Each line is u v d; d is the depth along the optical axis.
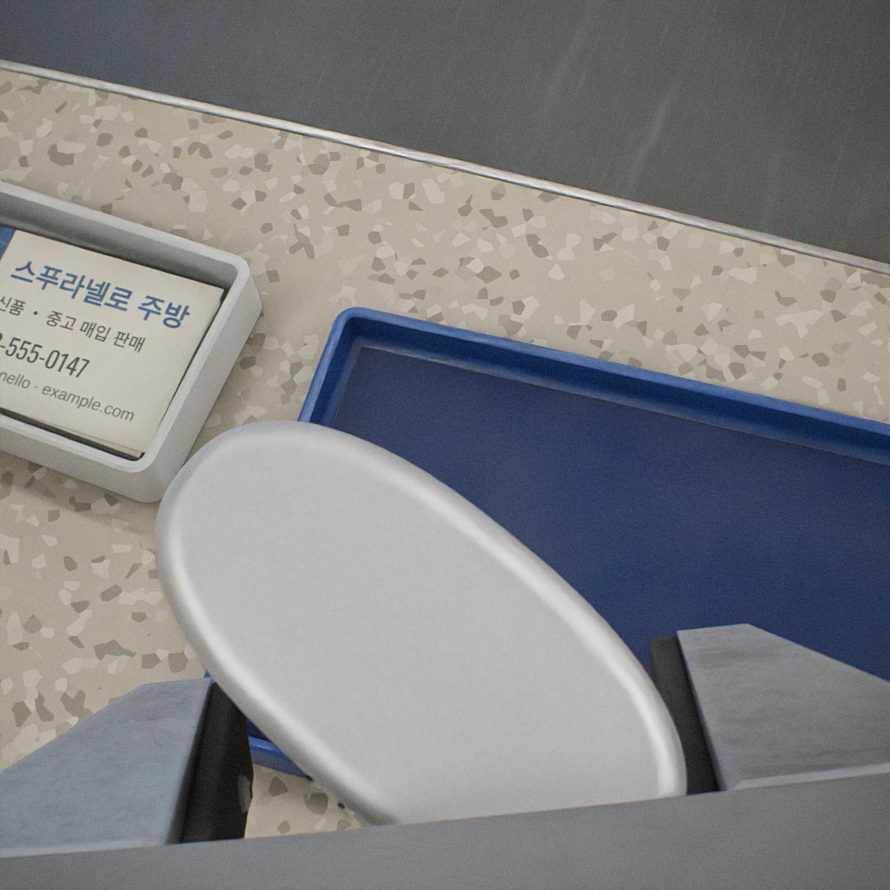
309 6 1.786
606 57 1.730
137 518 0.570
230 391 0.583
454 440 0.563
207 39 1.783
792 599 0.534
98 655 0.554
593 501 0.551
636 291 0.582
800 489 0.546
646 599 0.538
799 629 0.530
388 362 0.575
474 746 0.126
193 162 0.616
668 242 0.587
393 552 0.129
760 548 0.541
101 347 0.579
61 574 0.565
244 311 0.578
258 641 0.128
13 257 0.594
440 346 0.572
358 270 0.594
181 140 0.620
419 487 0.130
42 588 0.564
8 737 0.547
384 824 0.126
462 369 0.571
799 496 0.545
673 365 0.571
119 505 0.572
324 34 1.771
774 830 0.100
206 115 0.623
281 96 1.749
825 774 0.122
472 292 0.588
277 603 0.129
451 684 0.127
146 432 0.566
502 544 0.129
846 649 0.527
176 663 0.551
